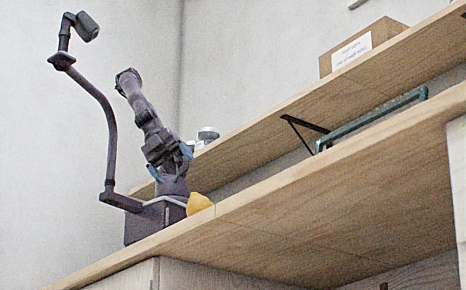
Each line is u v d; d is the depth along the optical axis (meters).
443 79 2.344
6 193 2.917
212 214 1.942
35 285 2.863
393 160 1.636
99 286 2.359
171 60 3.584
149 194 3.172
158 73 3.517
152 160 2.268
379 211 1.880
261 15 3.193
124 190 3.218
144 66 3.485
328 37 2.823
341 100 2.499
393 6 2.597
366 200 1.822
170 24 3.651
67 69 2.242
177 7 3.710
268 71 3.057
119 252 2.252
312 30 2.907
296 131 2.597
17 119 3.043
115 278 2.296
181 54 3.620
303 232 2.007
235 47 3.282
